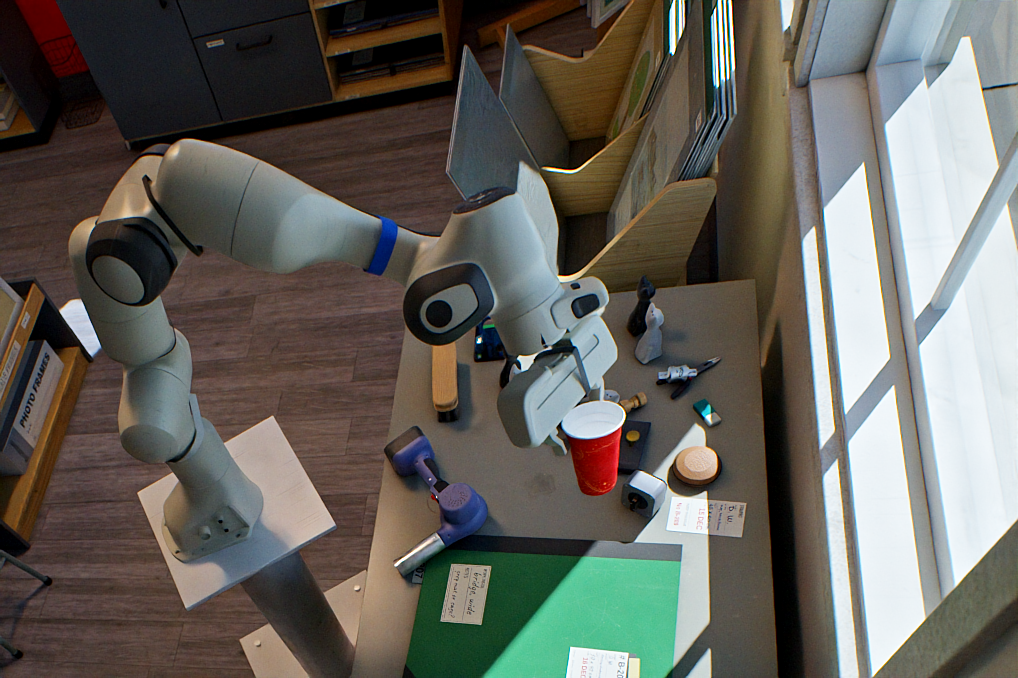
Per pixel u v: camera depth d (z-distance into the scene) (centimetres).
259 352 289.5
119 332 112.1
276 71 313.2
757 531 131.7
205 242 93.9
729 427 140.7
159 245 93.6
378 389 266.9
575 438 101.6
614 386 150.7
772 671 122.2
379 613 145.1
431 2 294.6
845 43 135.3
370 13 302.6
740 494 135.1
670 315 153.7
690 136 146.9
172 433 124.4
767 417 162.2
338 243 99.1
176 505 152.0
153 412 122.6
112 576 266.1
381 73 317.2
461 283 90.2
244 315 299.6
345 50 304.4
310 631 196.2
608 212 203.0
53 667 257.6
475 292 90.7
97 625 259.5
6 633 268.9
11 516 278.3
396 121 320.8
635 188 180.0
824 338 121.5
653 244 160.4
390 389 265.5
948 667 75.8
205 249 321.6
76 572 271.2
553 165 204.5
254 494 155.6
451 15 301.3
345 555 243.9
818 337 121.8
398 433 160.4
